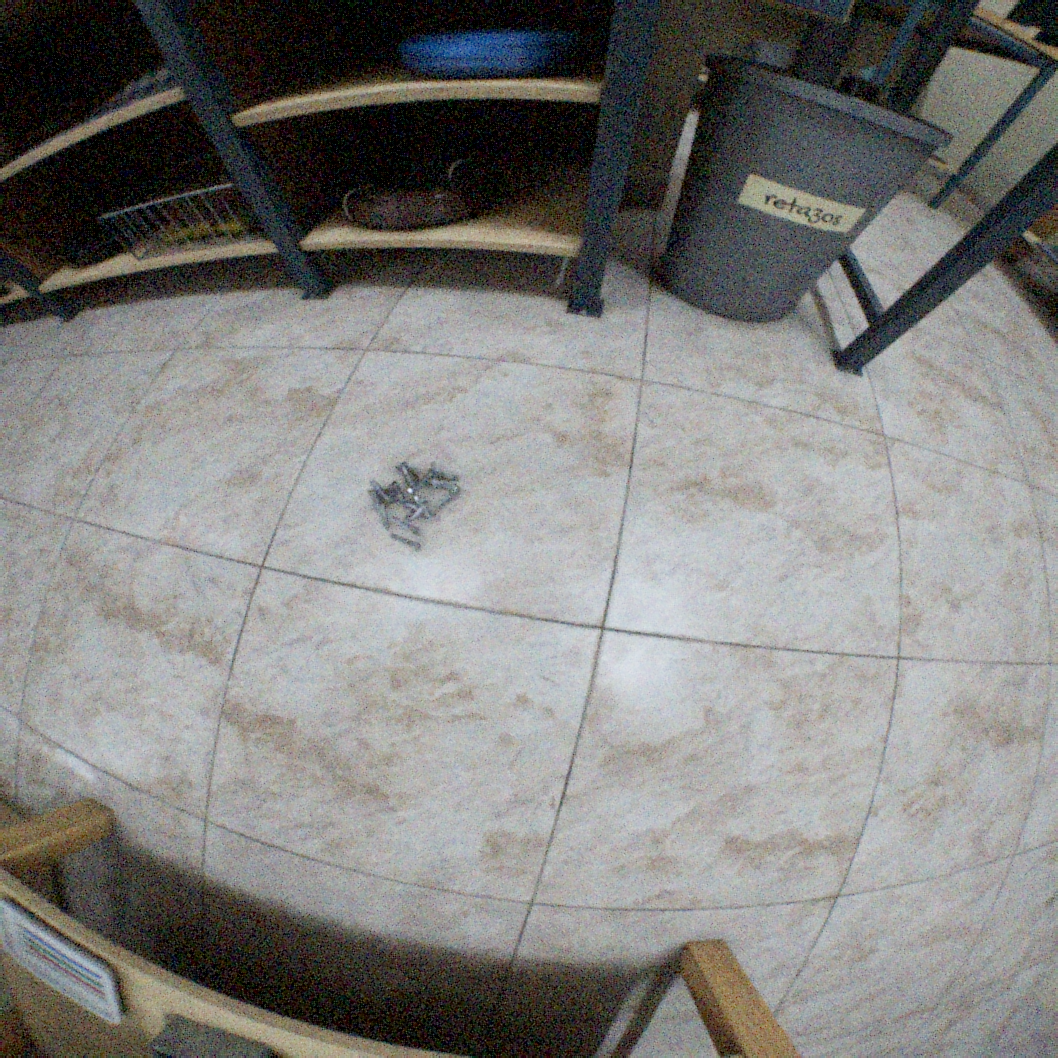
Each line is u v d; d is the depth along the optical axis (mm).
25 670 376
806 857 333
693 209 430
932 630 425
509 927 309
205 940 266
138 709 376
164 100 192
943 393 563
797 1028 215
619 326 570
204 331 575
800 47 176
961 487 498
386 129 524
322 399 519
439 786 369
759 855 338
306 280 550
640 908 318
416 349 549
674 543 460
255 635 416
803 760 377
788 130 243
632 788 371
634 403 522
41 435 509
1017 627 423
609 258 634
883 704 396
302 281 553
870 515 477
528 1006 260
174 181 612
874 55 668
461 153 593
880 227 794
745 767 377
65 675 381
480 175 431
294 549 450
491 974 281
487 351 548
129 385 538
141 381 540
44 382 554
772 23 682
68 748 346
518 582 443
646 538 462
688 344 562
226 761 365
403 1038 226
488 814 360
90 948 121
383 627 424
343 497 472
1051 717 371
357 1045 121
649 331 569
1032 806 322
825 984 248
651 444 502
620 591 442
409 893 322
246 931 281
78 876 273
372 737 385
